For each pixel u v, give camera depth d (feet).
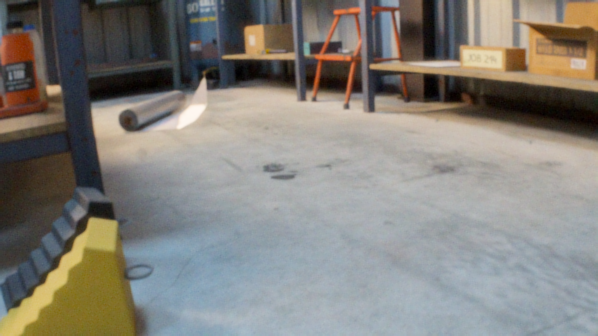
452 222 2.830
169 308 2.068
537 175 3.618
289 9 11.758
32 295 2.045
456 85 7.689
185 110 7.883
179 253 2.628
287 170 4.142
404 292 2.100
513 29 6.358
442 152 4.467
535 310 1.842
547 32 4.558
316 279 2.274
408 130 5.526
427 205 3.136
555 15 5.676
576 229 2.571
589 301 1.842
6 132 2.398
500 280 2.116
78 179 2.667
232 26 11.919
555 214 2.818
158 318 1.989
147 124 7.005
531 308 1.860
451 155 4.345
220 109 8.021
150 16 12.632
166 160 4.752
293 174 4.008
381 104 7.604
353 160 4.345
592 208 2.857
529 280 2.084
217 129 6.226
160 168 4.460
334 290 2.163
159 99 7.355
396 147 4.744
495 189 3.358
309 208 3.215
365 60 6.591
